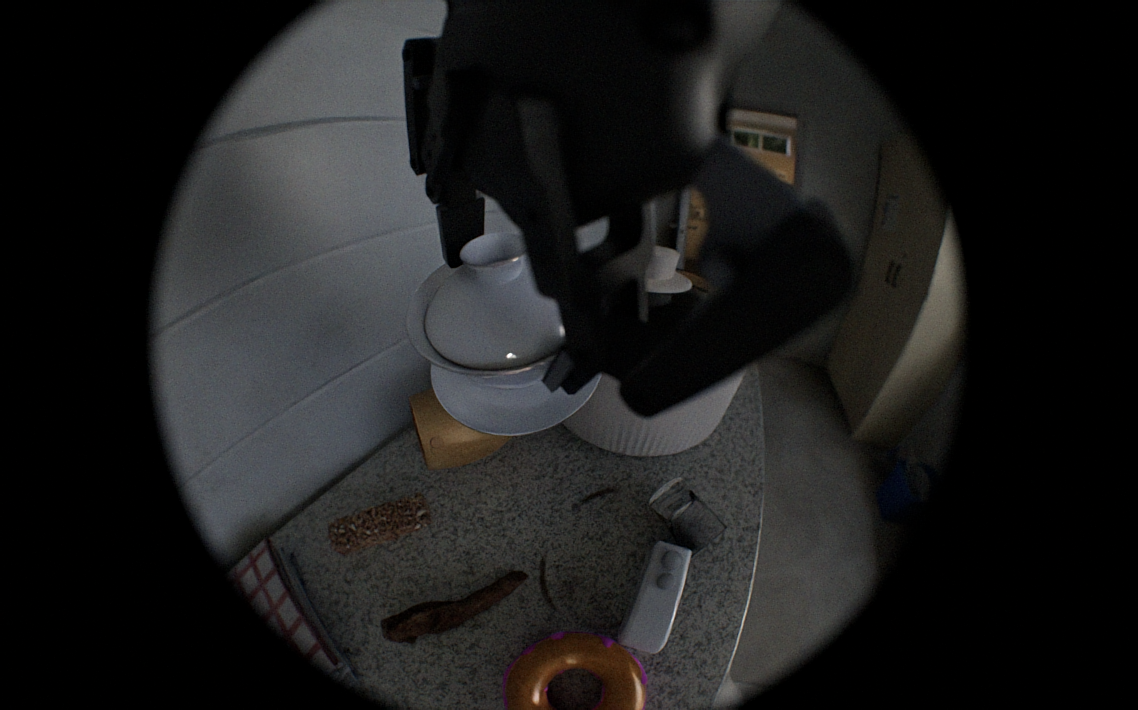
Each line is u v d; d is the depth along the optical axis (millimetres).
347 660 68
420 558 179
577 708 69
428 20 165
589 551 196
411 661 90
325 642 65
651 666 95
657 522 215
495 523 222
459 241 117
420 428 220
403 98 205
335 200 195
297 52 81
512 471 279
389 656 87
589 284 54
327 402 236
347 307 242
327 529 178
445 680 82
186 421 83
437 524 214
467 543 200
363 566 156
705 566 166
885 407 803
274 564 96
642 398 59
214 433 111
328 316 224
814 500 781
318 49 96
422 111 69
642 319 76
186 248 73
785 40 714
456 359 104
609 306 81
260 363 161
